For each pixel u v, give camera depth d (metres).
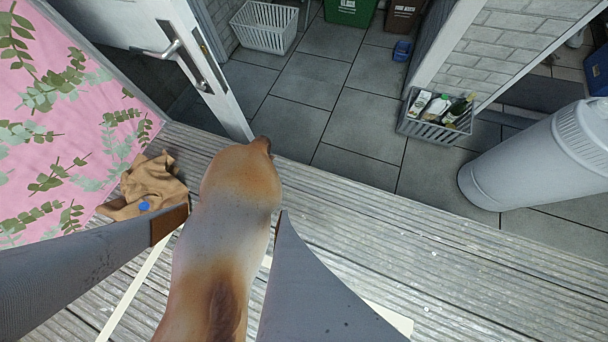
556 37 0.949
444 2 1.257
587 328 0.379
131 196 0.515
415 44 1.826
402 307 0.415
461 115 1.495
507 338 0.382
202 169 0.590
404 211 0.495
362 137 1.482
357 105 1.611
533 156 0.833
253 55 1.972
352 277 0.444
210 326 0.070
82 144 0.483
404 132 1.426
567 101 1.464
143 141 0.625
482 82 1.248
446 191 1.268
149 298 0.458
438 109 1.342
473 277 0.427
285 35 1.754
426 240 0.464
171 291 0.088
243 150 0.126
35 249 0.056
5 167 0.383
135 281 0.475
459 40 1.106
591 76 1.507
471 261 0.439
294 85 1.757
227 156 0.118
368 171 1.365
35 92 0.389
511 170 0.927
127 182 0.519
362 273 0.446
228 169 0.109
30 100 0.386
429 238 0.465
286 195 0.536
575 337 0.375
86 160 0.501
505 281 0.420
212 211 0.098
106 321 0.446
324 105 1.637
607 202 1.169
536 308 0.397
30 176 0.418
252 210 0.104
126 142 0.578
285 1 2.333
